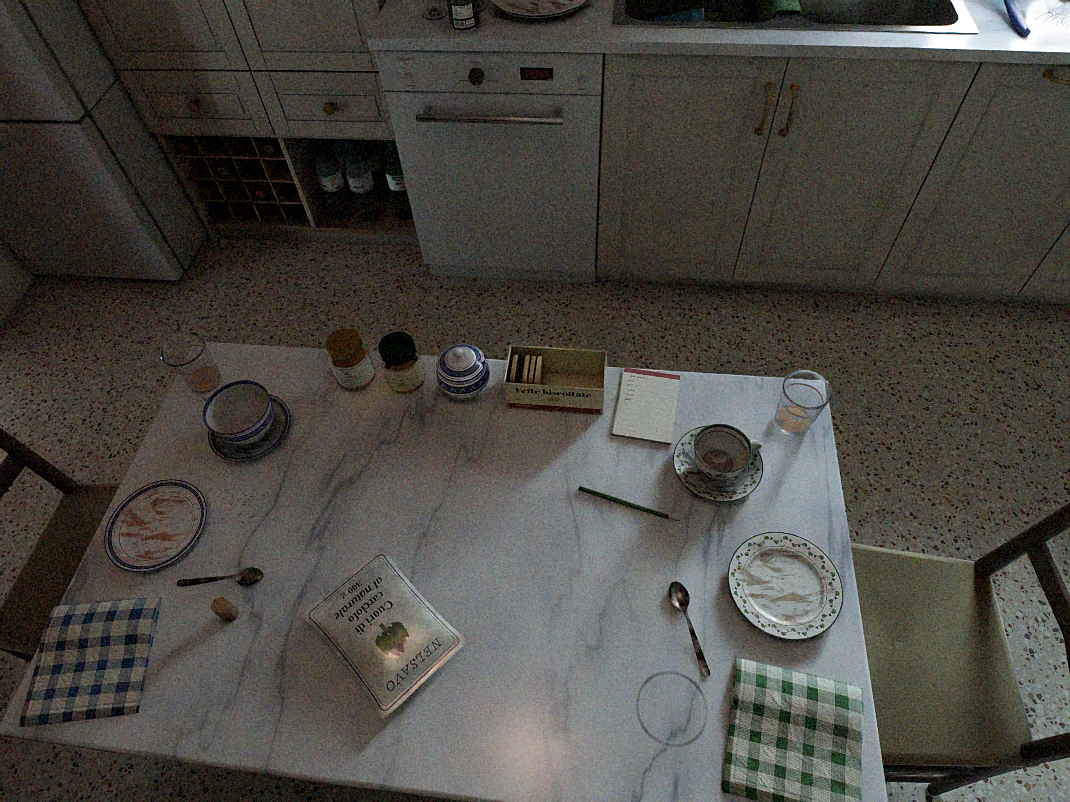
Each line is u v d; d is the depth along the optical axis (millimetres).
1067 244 2020
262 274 2572
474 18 1727
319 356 1316
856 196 1979
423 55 1784
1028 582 1772
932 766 1283
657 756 896
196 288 2547
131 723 949
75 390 2295
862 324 2295
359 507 1127
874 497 1932
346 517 1117
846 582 1016
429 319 2400
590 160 1988
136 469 1189
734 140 1888
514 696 948
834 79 1713
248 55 2004
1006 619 1721
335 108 2117
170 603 1047
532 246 2281
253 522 1120
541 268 2357
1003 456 1986
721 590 1019
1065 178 1855
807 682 929
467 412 1225
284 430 1203
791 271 2236
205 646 1007
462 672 969
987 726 1173
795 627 971
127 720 952
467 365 1180
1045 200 1914
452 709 942
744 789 866
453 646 969
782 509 1089
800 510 1086
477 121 1860
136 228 2314
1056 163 1819
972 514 1888
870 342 2250
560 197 2107
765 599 1002
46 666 995
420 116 1871
